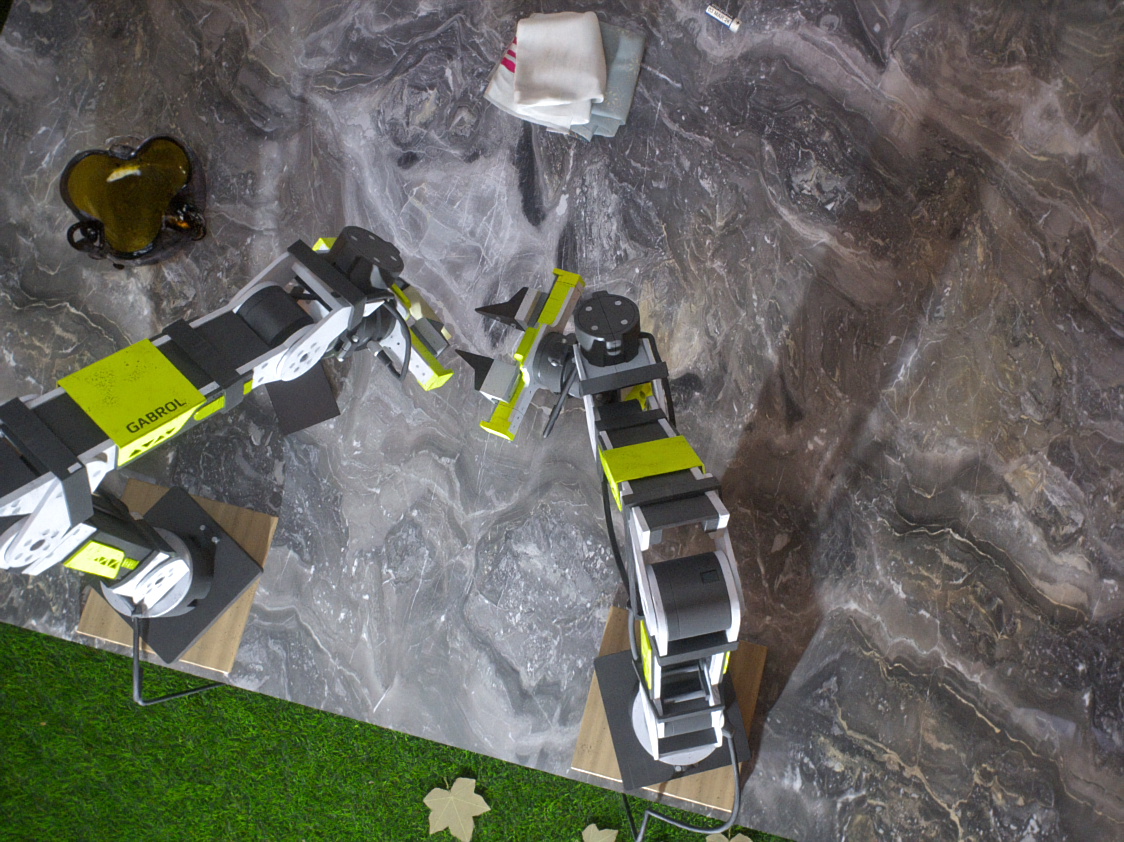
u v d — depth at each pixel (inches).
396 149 45.85
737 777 35.59
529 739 41.02
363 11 47.15
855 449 43.10
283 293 31.34
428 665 41.60
